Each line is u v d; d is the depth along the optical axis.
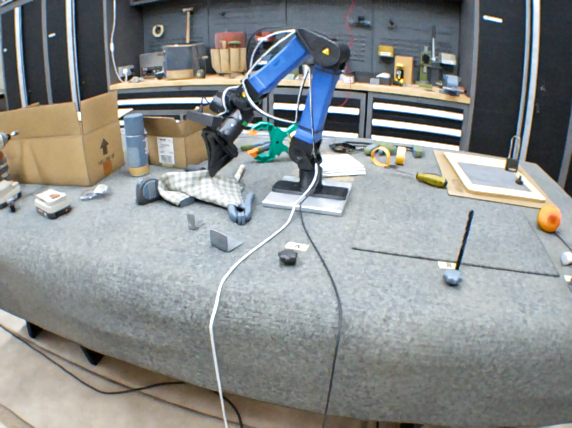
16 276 0.819
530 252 0.734
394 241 0.798
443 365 0.567
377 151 1.428
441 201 0.989
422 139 2.295
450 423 0.647
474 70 1.985
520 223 0.865
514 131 2.056
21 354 1.445
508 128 2.063
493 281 0.656
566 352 0.501
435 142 2.275
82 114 1.030
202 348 0.704
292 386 0.689
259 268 0.725
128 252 0.776
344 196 0.969
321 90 0.869
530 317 0.547
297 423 1.235
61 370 1.398
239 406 1.308
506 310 0.575
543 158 2.050
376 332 0.586
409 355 0.575
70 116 1.020
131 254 0.768
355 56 2.654
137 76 3.112
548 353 0.512
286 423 1.236
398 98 2.229
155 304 0.691
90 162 1.111
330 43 0.788
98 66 2.742
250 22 2.831
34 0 2.608
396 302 0.621
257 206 0.976
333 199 0.976
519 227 0.845
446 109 2.159
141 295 0.699
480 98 2.050
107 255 0.761
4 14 2.760
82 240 0.821
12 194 1.032
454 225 0.859
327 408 0.644
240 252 0.777
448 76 2.027
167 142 1.227
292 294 0.649
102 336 0.794
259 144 1.437
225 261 0.747
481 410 0.609
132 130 1.125
